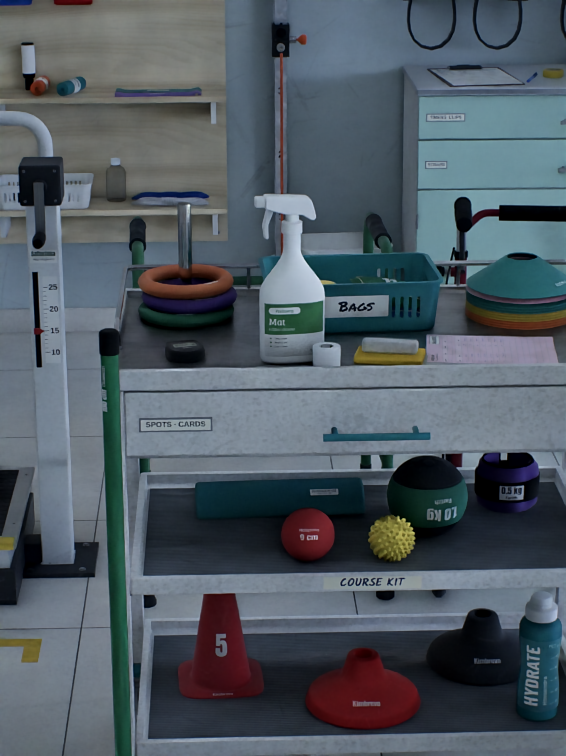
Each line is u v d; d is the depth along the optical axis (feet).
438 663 11.143
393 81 19.333
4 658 12.799
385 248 13.069
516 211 14.663
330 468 16.187
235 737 10.324
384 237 13.231
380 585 10.013
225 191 19.580
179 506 11.070
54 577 14.043
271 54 19.201
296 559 10.335
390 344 9.827
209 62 19.146
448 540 10.576
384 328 10.333
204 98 18.663
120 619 9.117
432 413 9.719
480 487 10.967
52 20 18.955
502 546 10.493
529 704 10.566
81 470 16.163
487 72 18.691
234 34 19.123
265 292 9.708
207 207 19.085
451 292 11.102
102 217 19.622
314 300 9.736
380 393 9.674
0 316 19.953
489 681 10.994
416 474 10.423
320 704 10.639
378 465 16.251
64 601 13.661
